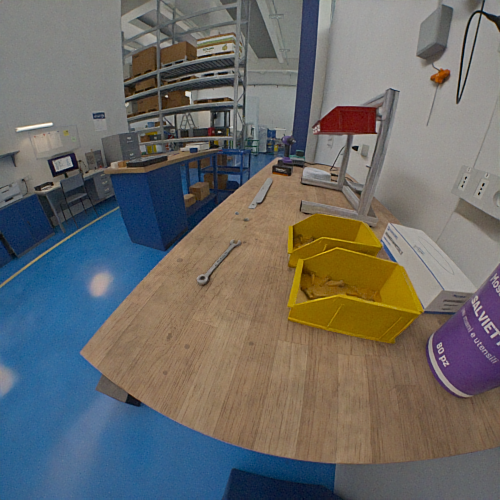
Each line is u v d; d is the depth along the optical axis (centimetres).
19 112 106.7
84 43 140.9
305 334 21.5
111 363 15.5
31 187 159.0
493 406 7.7
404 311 15.6
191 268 31.3
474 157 24.4
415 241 31.2
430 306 21.3
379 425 11.0
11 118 99.9
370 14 66.2
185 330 21.2
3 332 63.5
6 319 72.5
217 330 21.7
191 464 44.8
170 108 446.5
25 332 72.0
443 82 29.1
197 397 14.4
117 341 18.1
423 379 13.9
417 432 9.2
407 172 57.5
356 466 33.9
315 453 9.9
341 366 17.5
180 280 28.7
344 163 72.2
